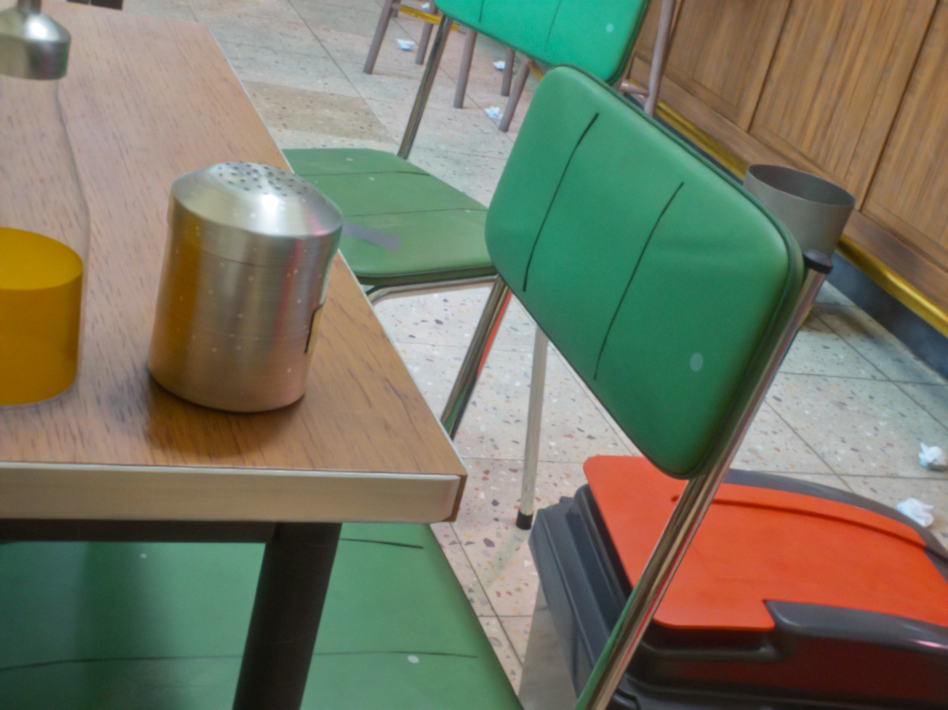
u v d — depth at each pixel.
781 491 1.150
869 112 3.283
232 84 0.984
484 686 0.914
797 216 2.887
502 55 4.917
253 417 0.553
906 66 3.151
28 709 0.789
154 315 0.562
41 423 0.509
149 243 0.687
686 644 0.962
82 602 0.881
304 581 0.592
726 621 0.953
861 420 2.665
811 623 0.972
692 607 0.963
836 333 3.089
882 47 3.251
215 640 0.881
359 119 3.714
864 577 1.067
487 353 1.093
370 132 3.627
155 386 0.556
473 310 2.688
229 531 0.573
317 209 0.538
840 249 3.045
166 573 0.932
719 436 0.758
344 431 0.561
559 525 1.136
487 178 3.510
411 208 1.744
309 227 0.528
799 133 3.541
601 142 0.908
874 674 0.992
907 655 0.989
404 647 0.922
